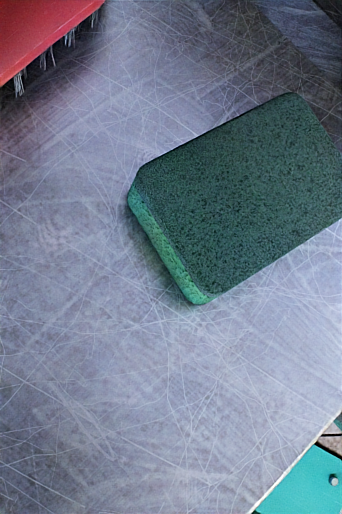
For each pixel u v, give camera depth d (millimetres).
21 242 264
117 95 289
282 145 265
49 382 253
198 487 256
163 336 268
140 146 286
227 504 257
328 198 264
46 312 259
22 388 250
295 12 1185
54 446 247
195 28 307
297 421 272
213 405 265
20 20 248
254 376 272
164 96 294
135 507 248
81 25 294
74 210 272
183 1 310
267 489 262
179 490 254
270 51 314
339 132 311
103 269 269
